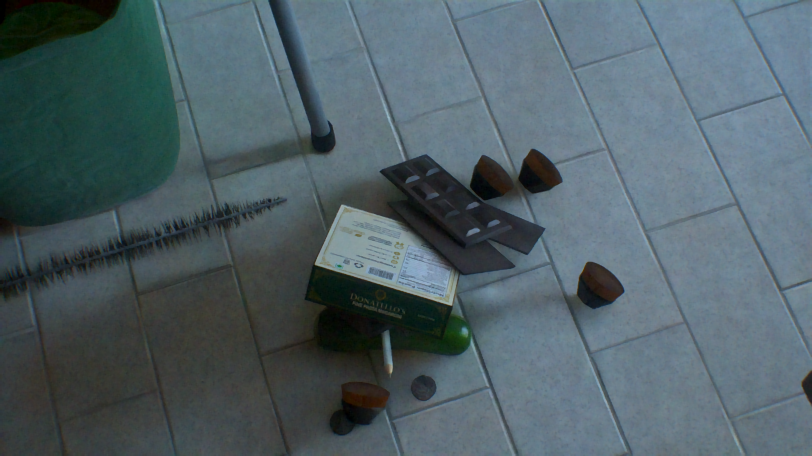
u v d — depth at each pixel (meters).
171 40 1.333
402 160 1.263
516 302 1.193
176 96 1.303
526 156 1.230
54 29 1.123
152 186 1.227
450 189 1.218
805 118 1.272
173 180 1.260
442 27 1.331
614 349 1.170
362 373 1.167
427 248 1.157
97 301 1.205
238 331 1.188
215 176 1.261
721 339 1.172
